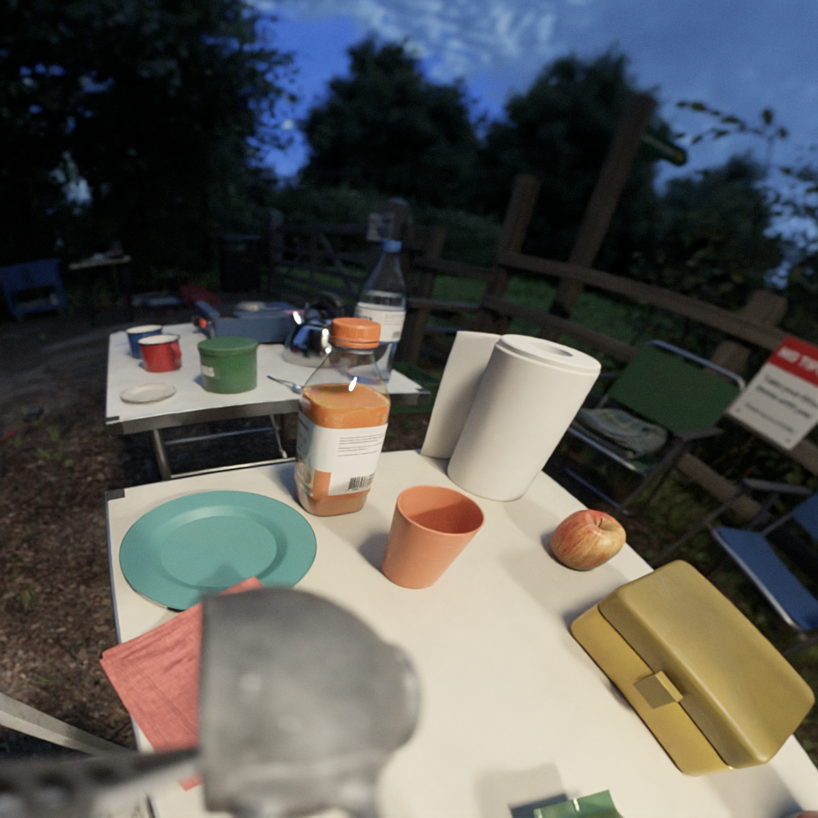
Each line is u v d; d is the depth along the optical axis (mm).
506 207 8906
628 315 1515
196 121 2727
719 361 1030
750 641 249
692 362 1622
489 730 286
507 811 242
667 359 1055
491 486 461
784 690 215
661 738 263
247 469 508
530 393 344
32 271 3734
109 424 608
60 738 492
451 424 491
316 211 6938
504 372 347
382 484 493
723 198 5855
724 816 215
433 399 2008
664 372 1086
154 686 305
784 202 761
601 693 304
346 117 6223
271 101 2893
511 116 7038
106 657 324
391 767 269
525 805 244
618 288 1226
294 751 83
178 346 732
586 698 301
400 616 360
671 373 1066
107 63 2035
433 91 5442
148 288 5226
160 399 663
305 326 732
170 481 489
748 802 219
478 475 459
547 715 293
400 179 7707
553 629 351
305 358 766
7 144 2585
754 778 232
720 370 918
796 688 215
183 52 1747
